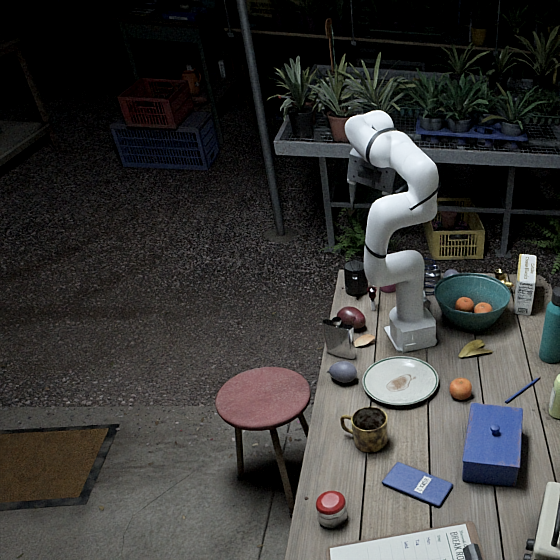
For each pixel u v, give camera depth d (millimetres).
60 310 2956
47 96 5314
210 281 3268
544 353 1728
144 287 3170
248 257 3498
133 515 2089
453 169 4818
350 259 3574
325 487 1329
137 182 4127
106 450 2295
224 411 1873
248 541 2049
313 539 1225
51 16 7625
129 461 2269
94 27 6543
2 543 1964
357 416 1419
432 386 1600
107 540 2006
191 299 3124
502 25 5098
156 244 3512
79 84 5646
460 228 3885
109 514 2084
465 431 1502
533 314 1938
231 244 3588
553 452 1472
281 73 2829
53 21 7433
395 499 1321
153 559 1967
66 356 2700
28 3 8064
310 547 1210
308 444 1423
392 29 4624
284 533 2086
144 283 3199
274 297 3203
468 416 1544
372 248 1466
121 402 2505
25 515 2052
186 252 3478
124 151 4236
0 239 3409
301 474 1352
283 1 4402
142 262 3358
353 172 1586
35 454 2242
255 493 2206
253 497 2191
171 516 2099
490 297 1917
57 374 2606
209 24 4508
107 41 6919
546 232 3818
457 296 1919
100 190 3996
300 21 4692
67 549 1968
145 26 4227
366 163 1560
